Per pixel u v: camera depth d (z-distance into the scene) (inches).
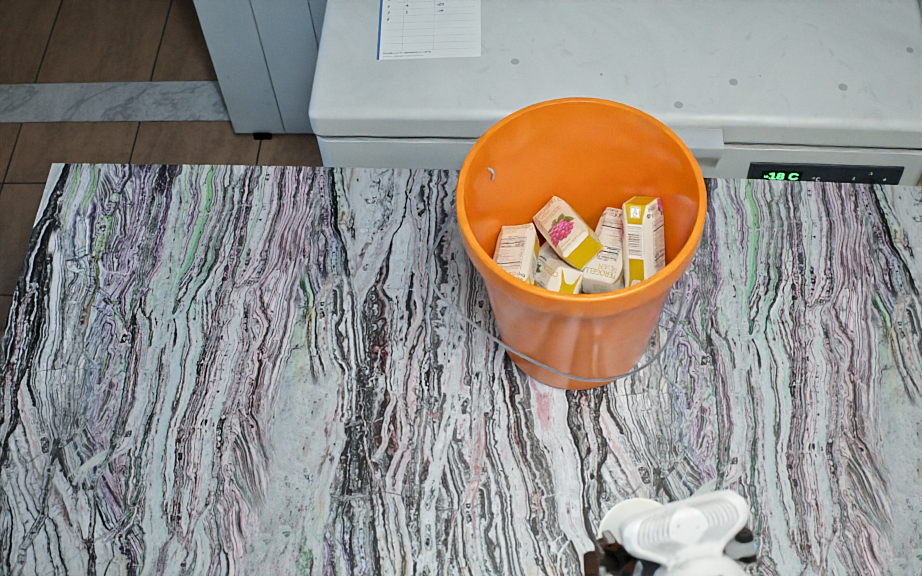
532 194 57.75
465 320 60.91
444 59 69.97
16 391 60.16
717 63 68.85
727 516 33.68
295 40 99.83
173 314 61.97
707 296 60.89
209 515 56.34
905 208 62.96
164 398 59.56
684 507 33.65
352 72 69.84
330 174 65.92
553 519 55.42
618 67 69.02
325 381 59.59
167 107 113.57
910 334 59.17
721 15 70.72
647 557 33.57
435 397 58.85
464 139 70.32
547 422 57.88
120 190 66.18
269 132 110.48
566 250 55.14
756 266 61.62
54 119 113.72
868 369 58.34
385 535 55.44
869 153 68.56
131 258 63.86
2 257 105.97
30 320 62.25
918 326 59.37
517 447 57.32
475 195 53.69
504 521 55.49
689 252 49.50
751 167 70.27
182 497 56.86
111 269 63.58
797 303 60.41
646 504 41.40
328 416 58.63
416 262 62.78
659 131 52.91
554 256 58.17
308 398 59.17
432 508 55.99
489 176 54.52
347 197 65.08
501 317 55.03
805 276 61.17
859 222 62.65
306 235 63.99
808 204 63.38
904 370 58.20
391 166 72.49
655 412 57.84
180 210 65.26
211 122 112.33
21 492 57.34
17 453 58.41
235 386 59.70
